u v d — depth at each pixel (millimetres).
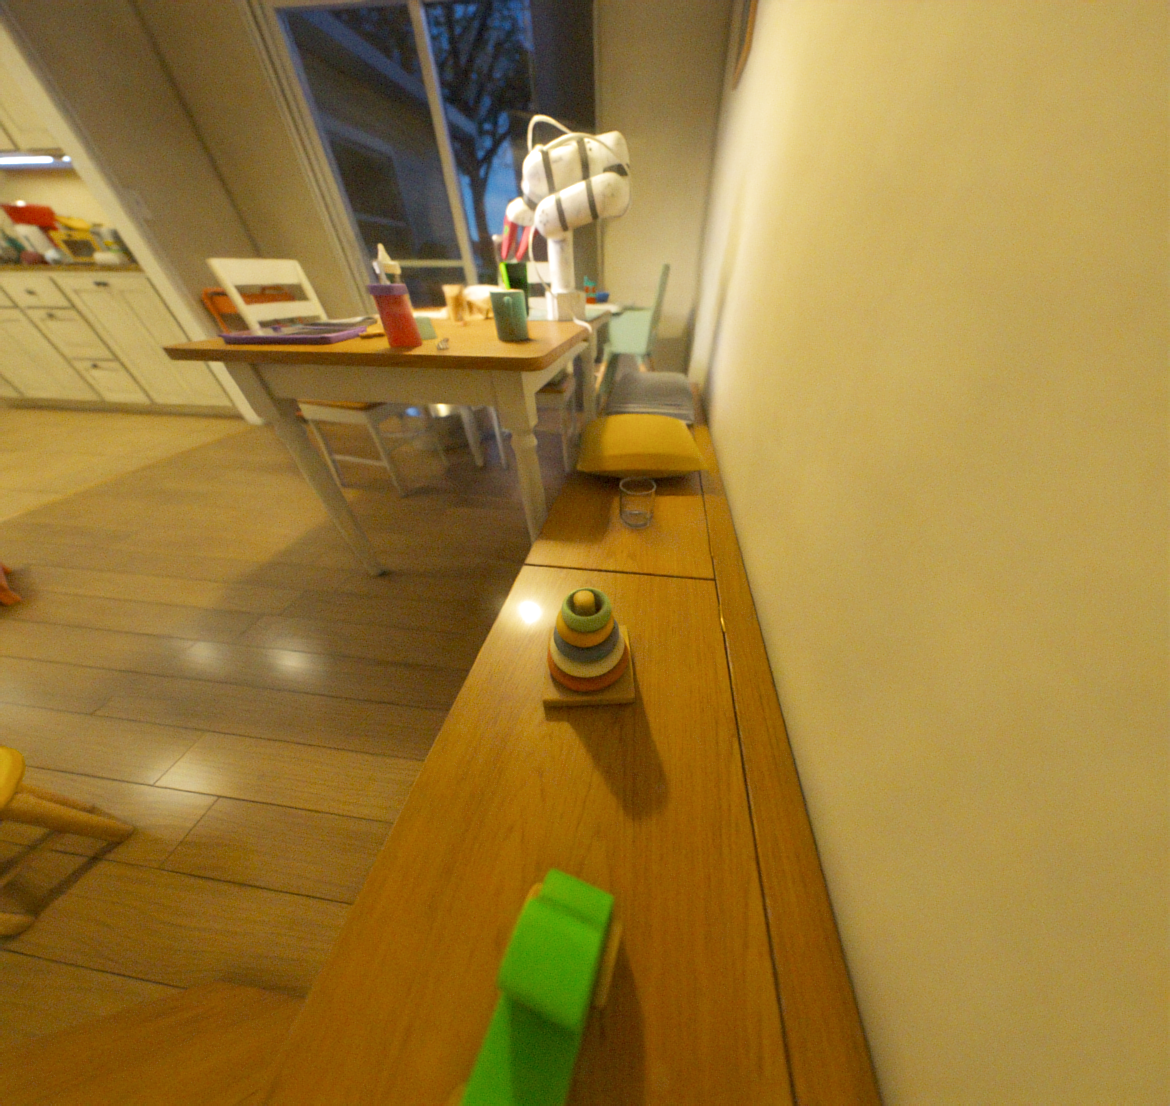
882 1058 248
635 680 491
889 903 253
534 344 815
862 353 345
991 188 219
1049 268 182
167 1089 351
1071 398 167
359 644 1087
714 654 525
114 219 1902
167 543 1486
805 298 498
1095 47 170
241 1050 420
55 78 1639
